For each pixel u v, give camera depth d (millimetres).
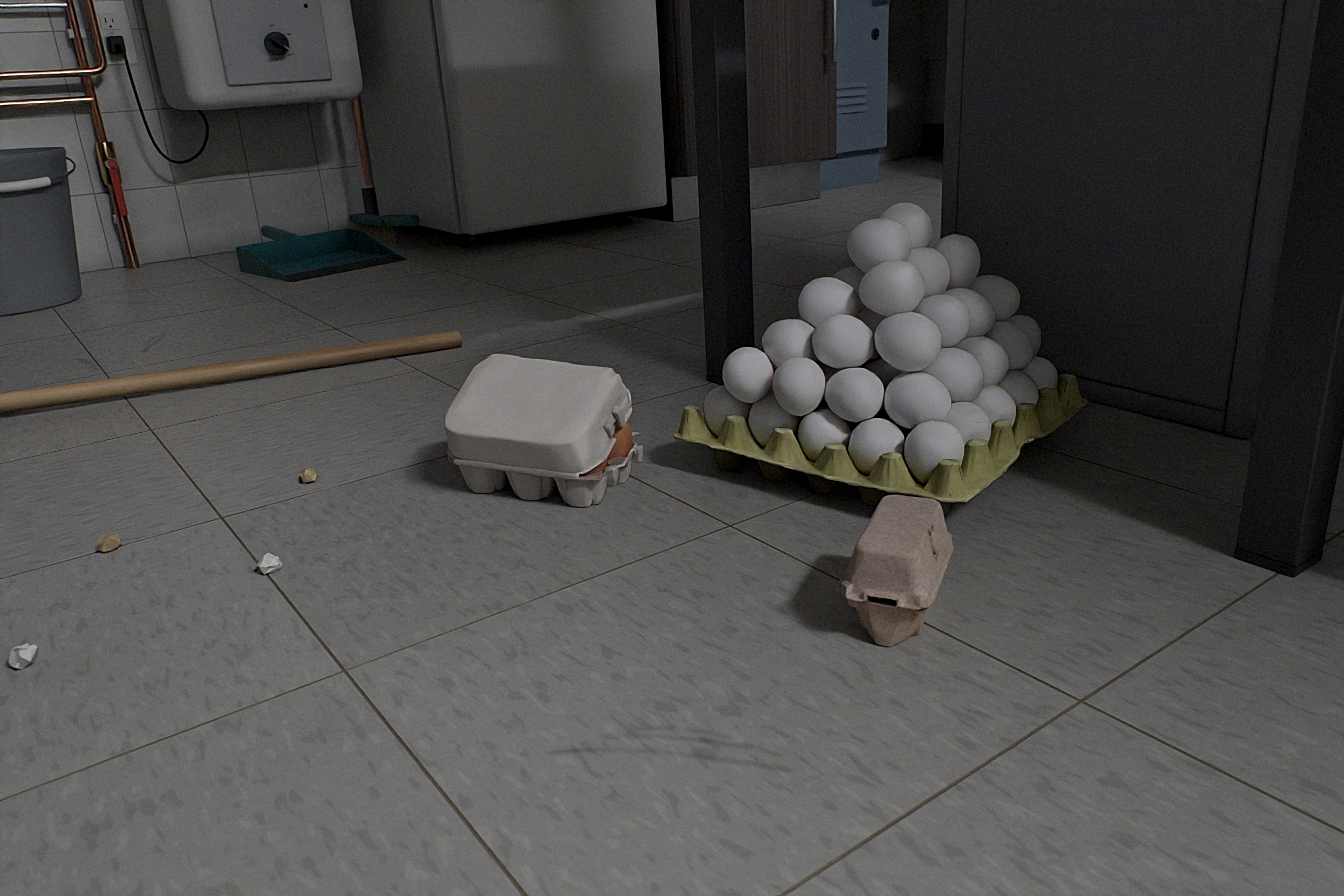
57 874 477
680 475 893
